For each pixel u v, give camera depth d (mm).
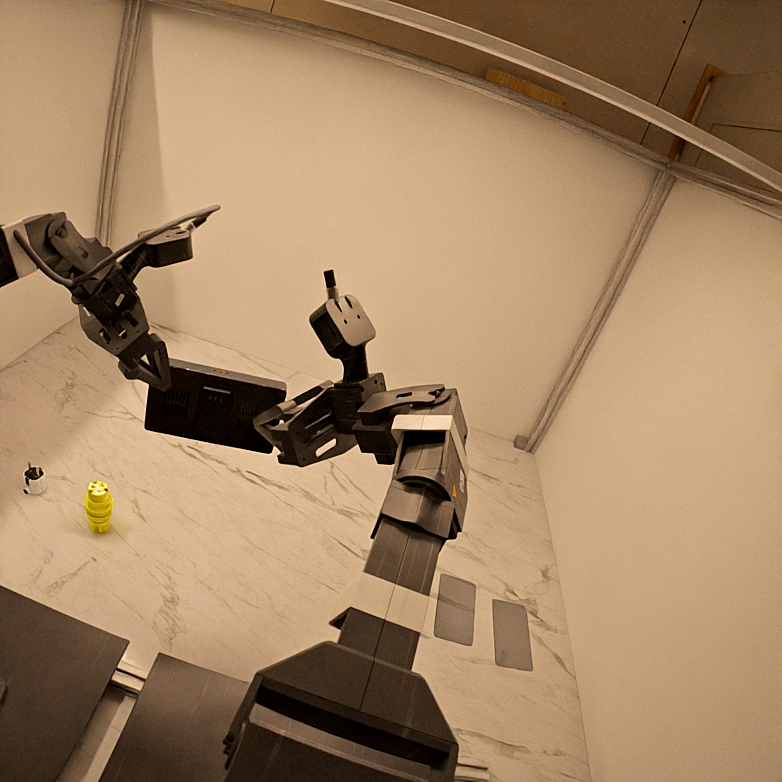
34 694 508
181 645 671
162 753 510
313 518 968
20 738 467
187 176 1158
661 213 1070
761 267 693
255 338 1342
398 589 292
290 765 191
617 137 1016
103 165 1125
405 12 536
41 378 1017
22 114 802
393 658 255
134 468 916
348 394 483
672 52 1376
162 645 660
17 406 925
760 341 659
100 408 1011
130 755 495
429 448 400
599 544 922
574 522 1049
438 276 1227
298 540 912
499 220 1154
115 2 918
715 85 1369
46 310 1103
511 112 1042
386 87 1040
